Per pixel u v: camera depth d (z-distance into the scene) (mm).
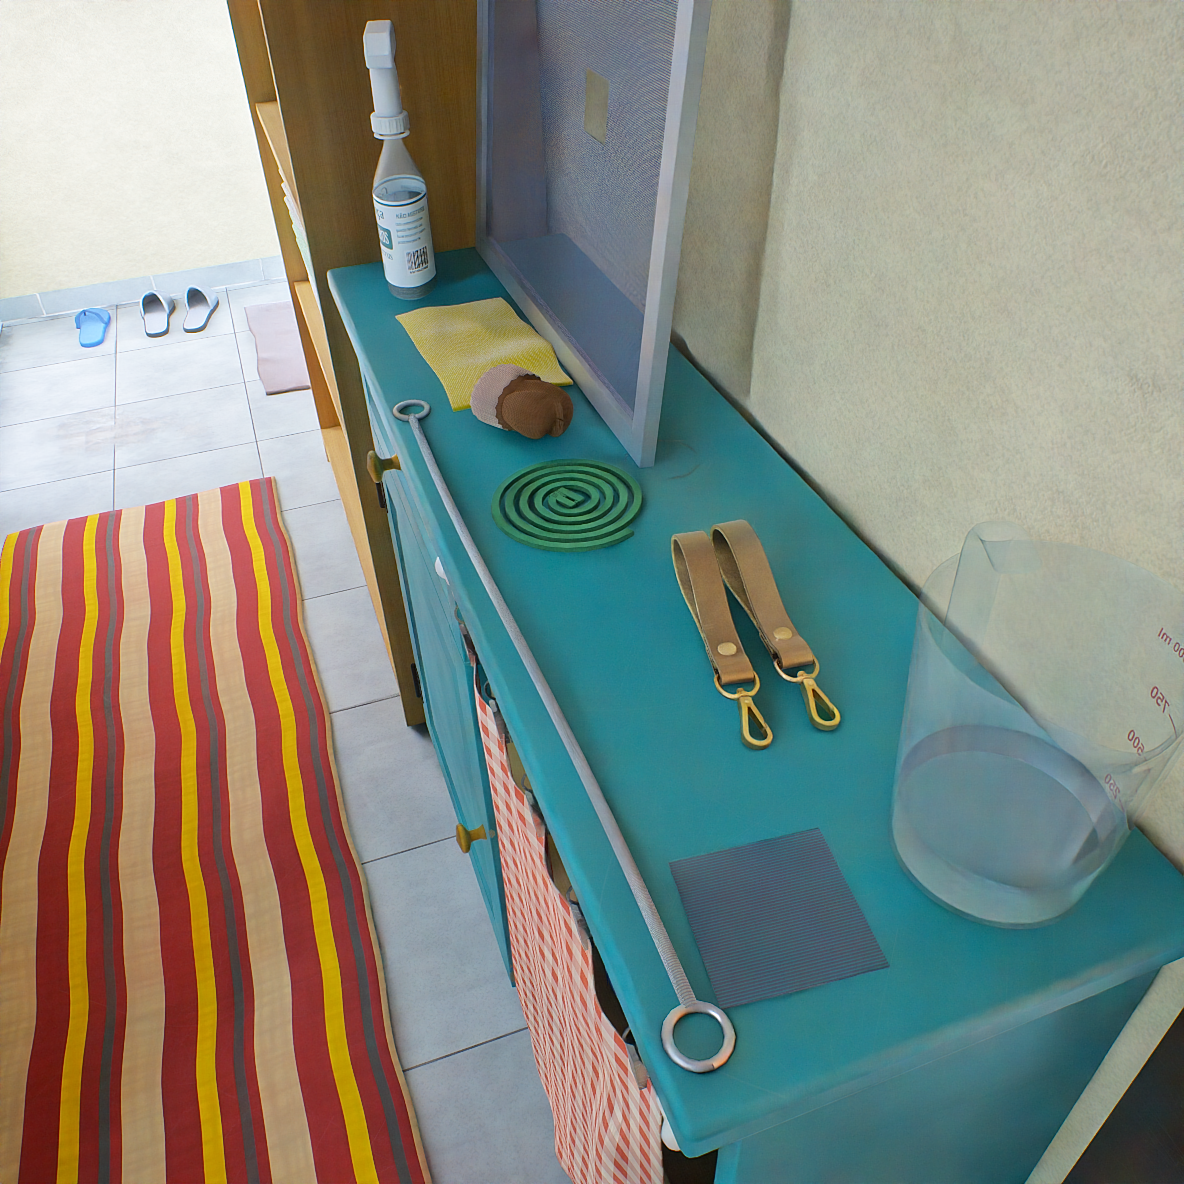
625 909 485
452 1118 1189
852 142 627
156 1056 1248
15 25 2565
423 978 1328
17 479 2301
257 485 2235
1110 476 493
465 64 1105
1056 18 456
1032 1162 676
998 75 498
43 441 2430
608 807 525
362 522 1979
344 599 1937
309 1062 1236
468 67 1108
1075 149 465
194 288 2960
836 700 588
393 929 1385
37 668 1795
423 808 1545
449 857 1475
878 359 658
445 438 827
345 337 1244
